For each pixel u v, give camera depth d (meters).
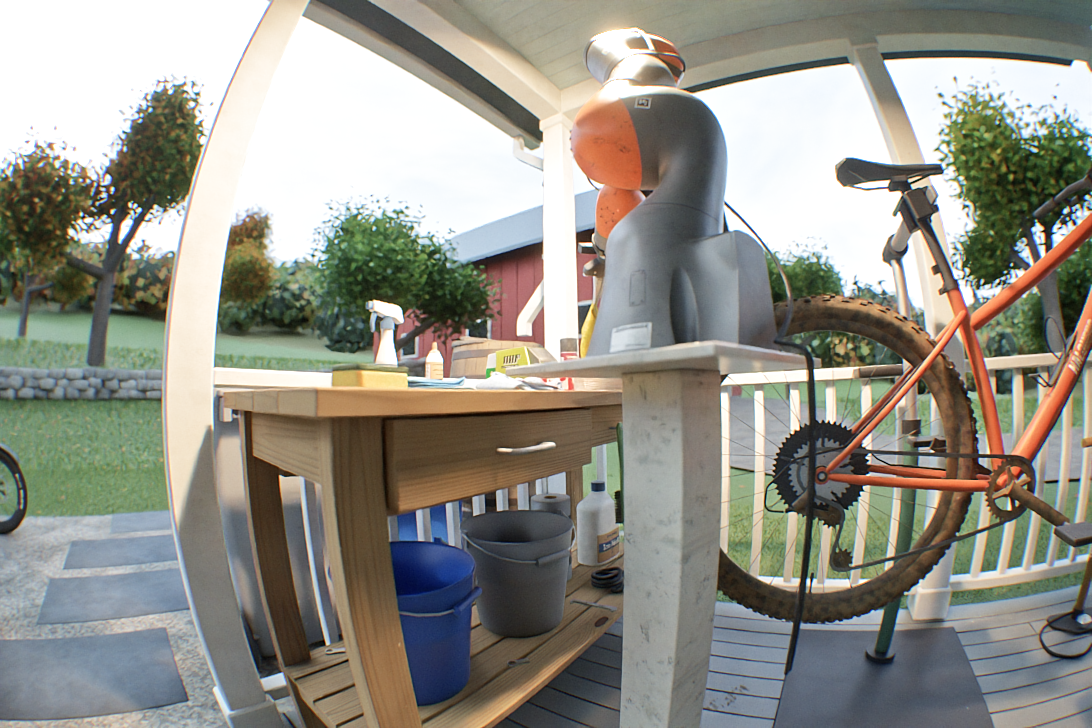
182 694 0.547
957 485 0.543
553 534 1.052
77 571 0.801
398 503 0.447
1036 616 0.586
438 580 0.790
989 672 0.511
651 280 0.490
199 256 0.611
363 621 0.395
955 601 0.926
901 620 0.956
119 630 0.646
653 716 0.480
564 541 0.897
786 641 1.050
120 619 0.702
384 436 0.470
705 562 0.516
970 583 0.847
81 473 2.161
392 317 0.935
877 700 0.630
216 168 0.619
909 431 0.848
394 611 0.434
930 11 0.848
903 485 0.598
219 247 0.649
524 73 1.598
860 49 1.075
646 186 0.599
